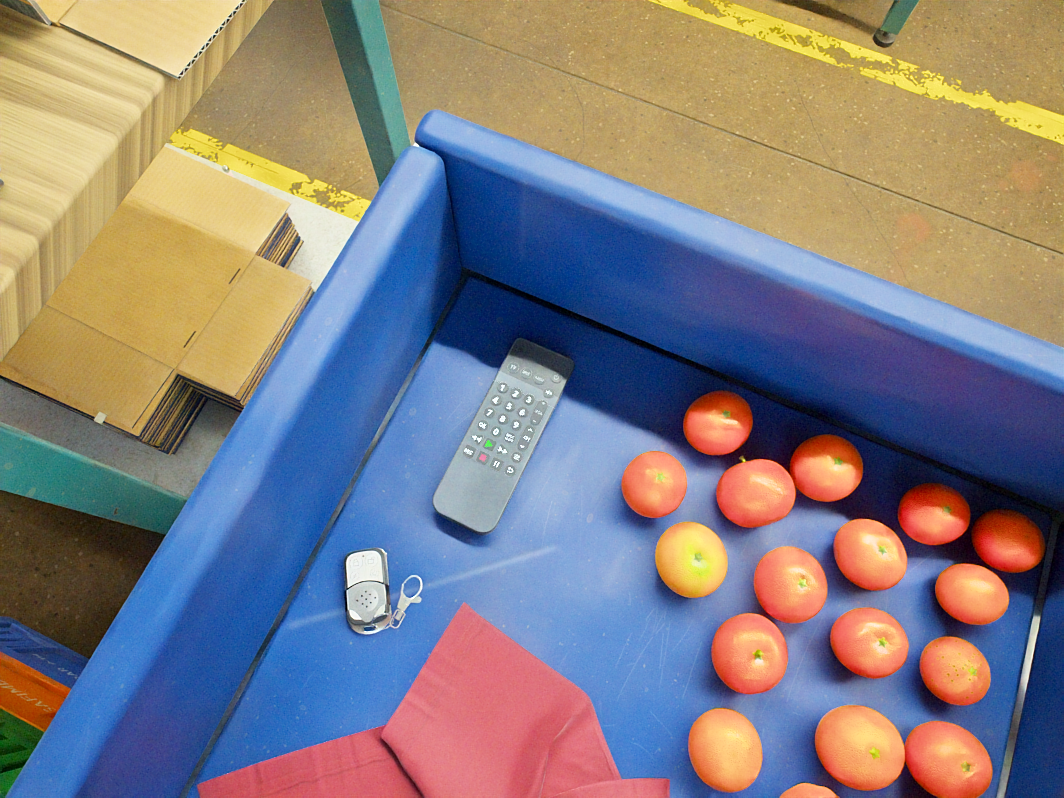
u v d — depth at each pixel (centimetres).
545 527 57.1
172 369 93.7
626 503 57.8
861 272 46.0
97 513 58.4
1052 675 51.3
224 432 101.7
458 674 53.2
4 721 77.0
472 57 152.4
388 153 83.4
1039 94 151.1
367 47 68.4
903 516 55.2
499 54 152.8
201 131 145.3
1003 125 148.3
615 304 58.3
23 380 93.3
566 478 58.4
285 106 147.6
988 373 45.2
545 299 63.1
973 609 51.8
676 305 54.3
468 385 61.0
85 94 43.5
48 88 43.6
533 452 59.1
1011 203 142.0
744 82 151.1
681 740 52.1
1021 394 45.7
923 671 52.1
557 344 62.4
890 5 158.8
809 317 48.1
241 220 101.1
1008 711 53.1
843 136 146.9
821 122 148.0
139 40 44.5
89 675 37.4
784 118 148.2
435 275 56.7
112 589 115.6
